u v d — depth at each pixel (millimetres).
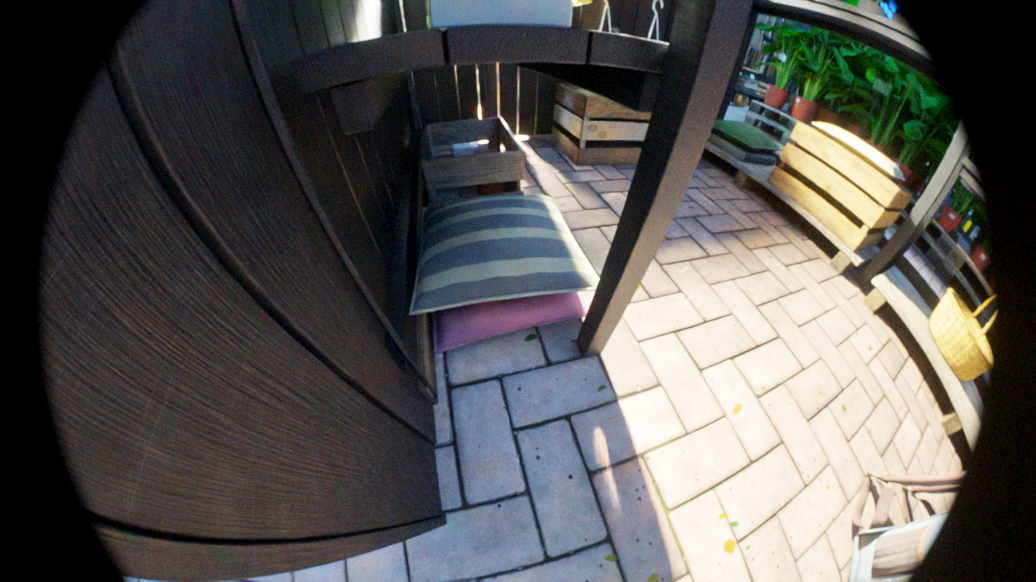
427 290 432
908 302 499
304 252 157
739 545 298
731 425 434
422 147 731
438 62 166
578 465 406
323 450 141
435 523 298
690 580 277
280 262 131
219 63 71
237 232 98
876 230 690
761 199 1046
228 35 93
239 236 99
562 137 1206
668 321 592
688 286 665
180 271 68
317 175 241
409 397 336
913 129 691
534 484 389
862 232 605
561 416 462
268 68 146
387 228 500
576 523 350
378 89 214
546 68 398
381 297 402
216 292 86
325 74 148
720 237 816
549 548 329
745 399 462
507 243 457
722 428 429
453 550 325
